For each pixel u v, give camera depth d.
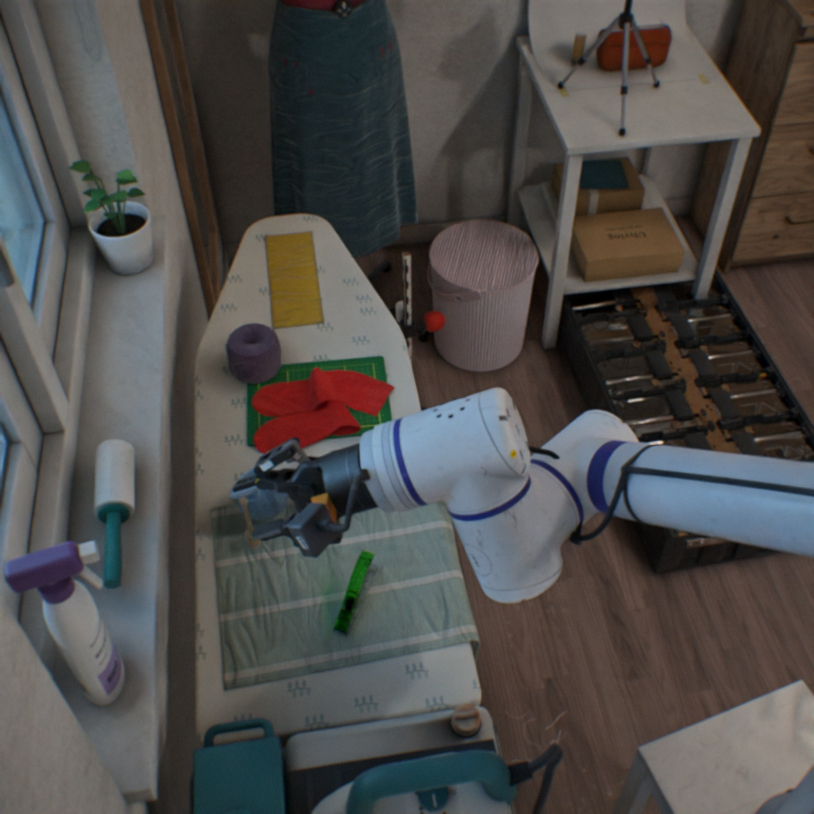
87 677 1.032
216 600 1.378
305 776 1.116
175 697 1.389
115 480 1.235
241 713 1.266
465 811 1.035
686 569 2.456
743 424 2.588
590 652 2.305
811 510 0.855
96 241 1.530
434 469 1.021
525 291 2.751
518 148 3.058
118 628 1.148
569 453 1.115
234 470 1.535
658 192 3.163
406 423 1.049
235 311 1.784
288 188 2.611
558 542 1.092
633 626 2.350
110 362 1.444
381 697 1.279
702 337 2.800
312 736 1.154
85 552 0.934
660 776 1.401
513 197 3.195
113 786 0.983
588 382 2.769
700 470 0.967
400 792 0.984
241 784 1.082
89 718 1.074
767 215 3.035
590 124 2.519
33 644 1.079
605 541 2.515
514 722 2.190
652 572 2.451
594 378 2.708
